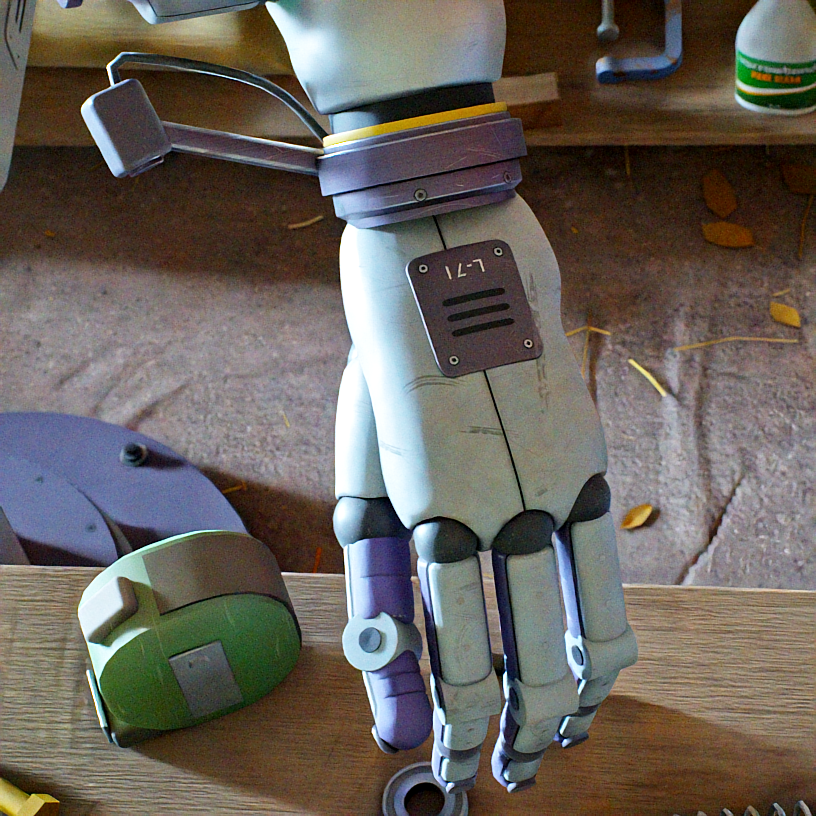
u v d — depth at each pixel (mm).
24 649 813
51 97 2097
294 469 1945
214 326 2058
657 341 1983
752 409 1924
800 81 1923
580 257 2055
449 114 616
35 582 830
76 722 791
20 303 2105
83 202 2177
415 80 612
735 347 1968
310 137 2026
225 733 780
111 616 729
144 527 1868
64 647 811
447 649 612
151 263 2116
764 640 777
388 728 607
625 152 2128
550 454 610
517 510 605
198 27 2021
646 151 2127
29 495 1788
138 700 752
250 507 1925
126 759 779
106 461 1916
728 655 775
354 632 617
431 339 614
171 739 782
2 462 1813
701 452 1902
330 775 765
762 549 1835
